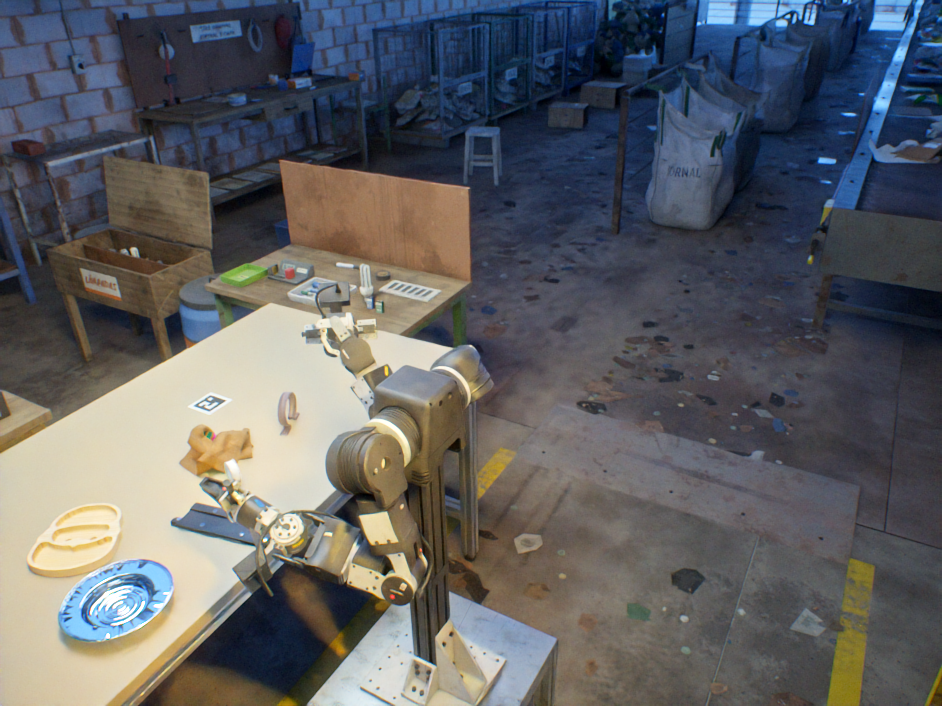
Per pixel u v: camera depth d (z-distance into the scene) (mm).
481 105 8800
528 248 5249
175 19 5563
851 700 2109
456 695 1594
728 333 4081
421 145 7961
